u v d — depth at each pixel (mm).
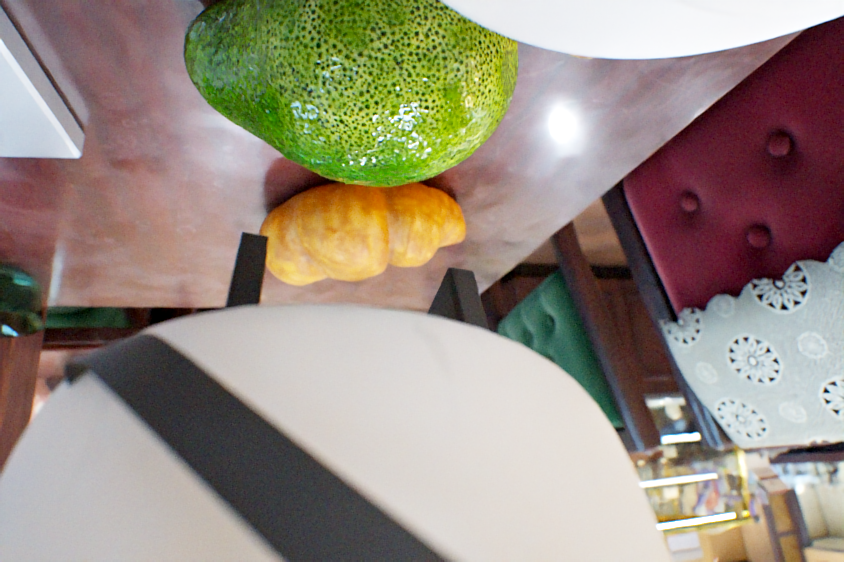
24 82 192
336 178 165
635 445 856
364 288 486
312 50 132
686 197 566
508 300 2297
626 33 84
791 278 464
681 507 7664
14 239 336
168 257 384
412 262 304
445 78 134
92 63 205
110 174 278
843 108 412
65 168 269
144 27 191
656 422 2799
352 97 134
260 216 337
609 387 891
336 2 129
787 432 529
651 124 278
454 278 89
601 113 265
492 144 283
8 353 478
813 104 431
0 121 210
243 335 52
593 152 299
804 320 471
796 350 483
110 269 395
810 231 447
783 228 470
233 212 329
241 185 300
